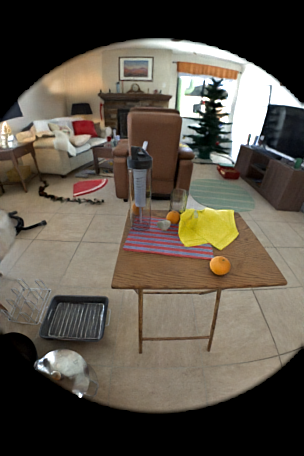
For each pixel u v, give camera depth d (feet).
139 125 4.637
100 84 12.390
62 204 6.430
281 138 7.294
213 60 11.223
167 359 2.555
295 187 6.248
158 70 10.989
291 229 5.822
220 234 1.876
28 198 6.746
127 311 3.214
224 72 11.572
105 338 2.770
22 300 3.159
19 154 6.395
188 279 1.374
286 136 6.937
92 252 4.451
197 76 12.180
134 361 2.505
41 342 2.562
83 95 12.837
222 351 2.662
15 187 7.649
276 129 7.590
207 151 11.903
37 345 2.504
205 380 2.291
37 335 2.649
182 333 2.919
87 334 2.789
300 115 5.808
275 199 6.954
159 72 11.077
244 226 2.043
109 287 3.628
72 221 5.544
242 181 9.614
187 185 6.224
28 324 2.780
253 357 2.547
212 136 11.783
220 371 2.396
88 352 2.552
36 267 3.899
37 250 4.364
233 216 2.208
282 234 5.538
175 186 6.366
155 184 6.327
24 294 3.278
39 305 3.129
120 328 2.937
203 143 12.256
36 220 5.485
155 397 2.080
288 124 6.696
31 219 5.517
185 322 3.090
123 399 2.021
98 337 2.722
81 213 5.967
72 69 11.395
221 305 3.396
